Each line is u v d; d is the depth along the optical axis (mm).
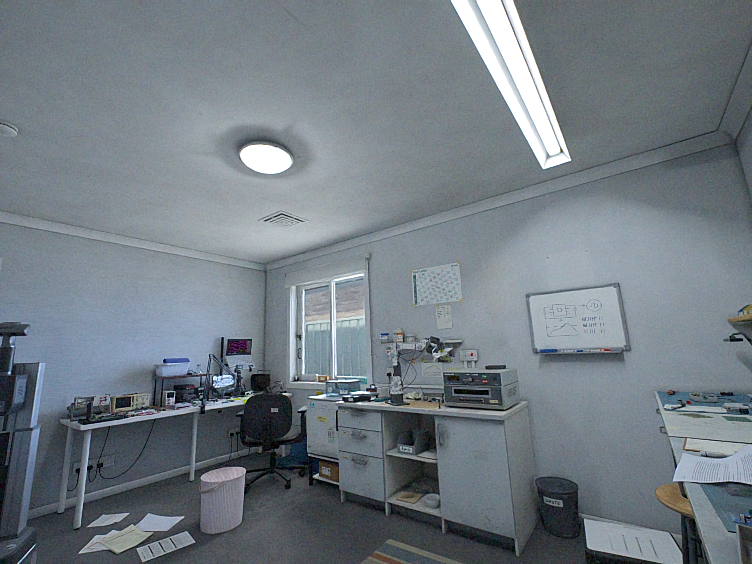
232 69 1503
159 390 3564
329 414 3092
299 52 1432
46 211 2834
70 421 2754
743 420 1313
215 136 1956
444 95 1710
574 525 2147
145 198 2676
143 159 2153
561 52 1484
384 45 1415
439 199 2908
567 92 1723
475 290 2955
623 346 2276
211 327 4101
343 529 2352
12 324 1978
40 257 2985
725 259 2045
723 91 1760
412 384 3205
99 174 2305
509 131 2019
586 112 1879
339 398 3142
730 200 2065
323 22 1306
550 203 2680
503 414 2119
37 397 2105
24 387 2018
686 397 1867
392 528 2340
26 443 2018
